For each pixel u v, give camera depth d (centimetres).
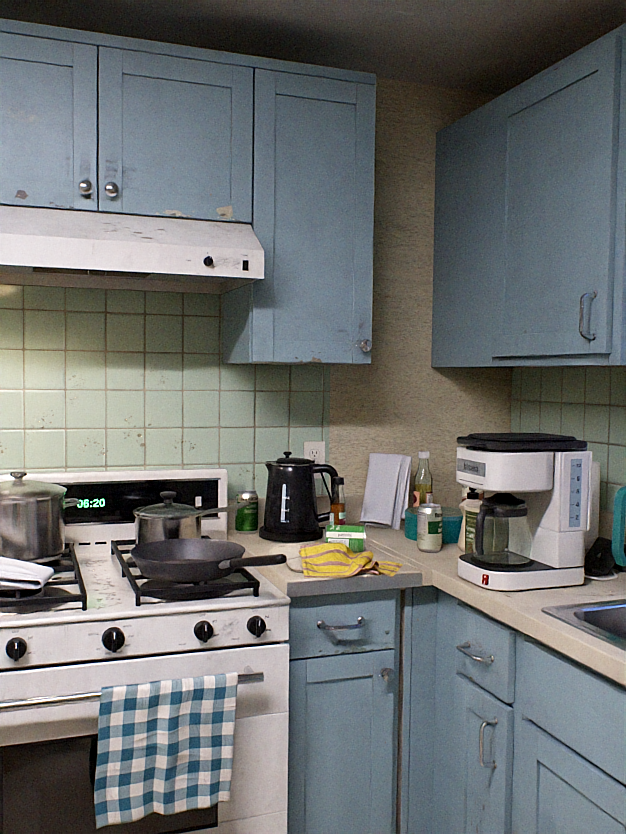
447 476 266.0
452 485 266.8
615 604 165.4
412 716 199.9
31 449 222.1
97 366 226.8
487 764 171.6
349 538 208.4
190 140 201.3
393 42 224.0
